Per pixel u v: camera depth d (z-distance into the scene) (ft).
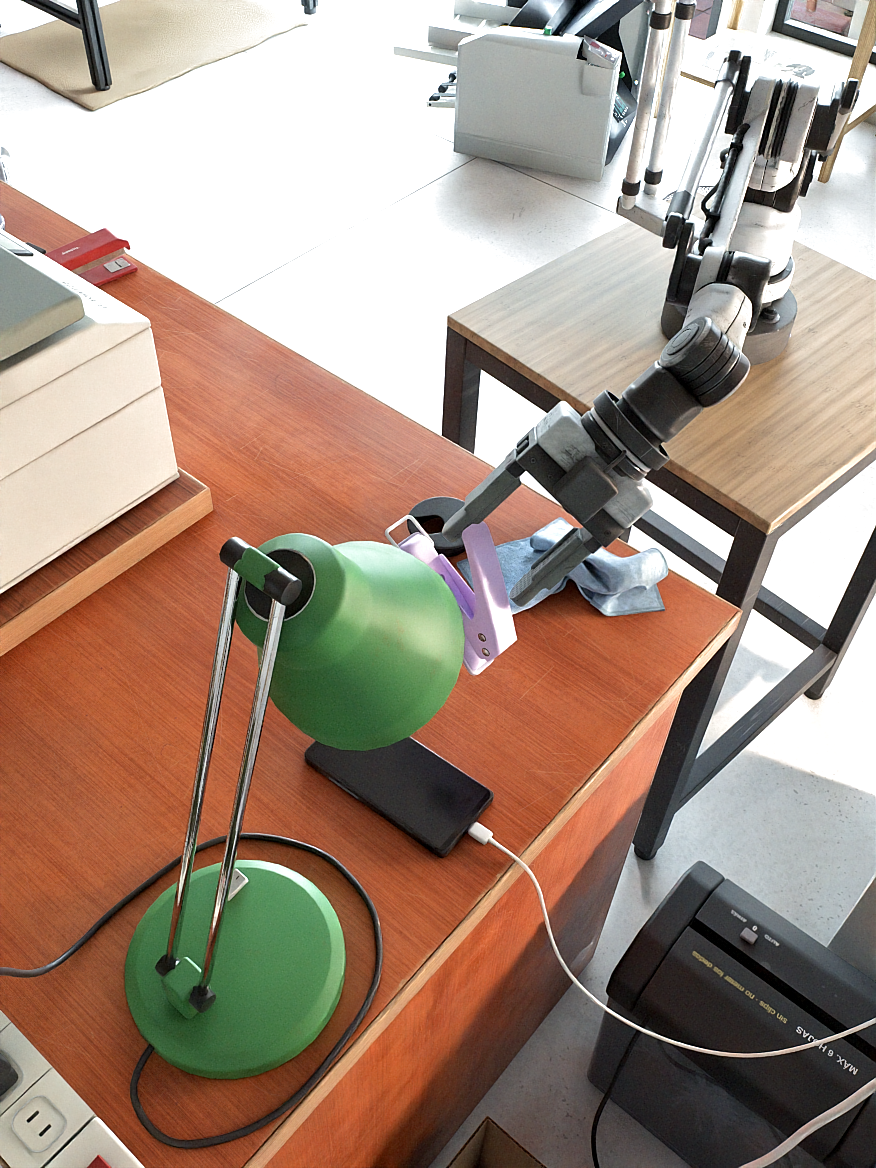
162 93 11.111
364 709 2.142
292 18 12.361
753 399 4.256
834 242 9.650
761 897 5.510
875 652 6.585
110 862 2.882
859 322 4.623
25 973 2.490
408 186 10.047
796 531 7.246
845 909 5.482
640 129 4.378
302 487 3.847
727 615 3.520
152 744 3.127
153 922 2.694
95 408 3.237
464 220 9.688
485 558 2.754
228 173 10.094
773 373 4.370
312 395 4.184
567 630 3.457
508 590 3.524
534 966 4.156
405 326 8.613
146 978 2.601
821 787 5.948
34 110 10.780
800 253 4.966
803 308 4.678
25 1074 2.413
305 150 10.429
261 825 2.968
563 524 3.734
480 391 8.108
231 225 9.506
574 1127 4.767
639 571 3.469
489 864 2.914
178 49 11.761
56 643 3.355
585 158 9.949
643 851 5.558
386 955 2.740
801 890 5.543
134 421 3.389
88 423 3.246
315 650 1.975
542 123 9.838
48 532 3.345
